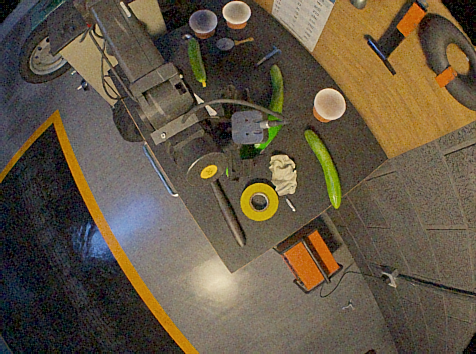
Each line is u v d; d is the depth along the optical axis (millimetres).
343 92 688
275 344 1475
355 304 1496
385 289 1234
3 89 1678
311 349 1467
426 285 735
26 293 1492
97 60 1086
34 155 1598
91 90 1640
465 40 142
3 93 1672
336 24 504
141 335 1480
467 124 319
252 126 376
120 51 293
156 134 351
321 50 641
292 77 691
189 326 1490
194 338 1481
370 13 376
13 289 1490
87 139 1604
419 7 209
